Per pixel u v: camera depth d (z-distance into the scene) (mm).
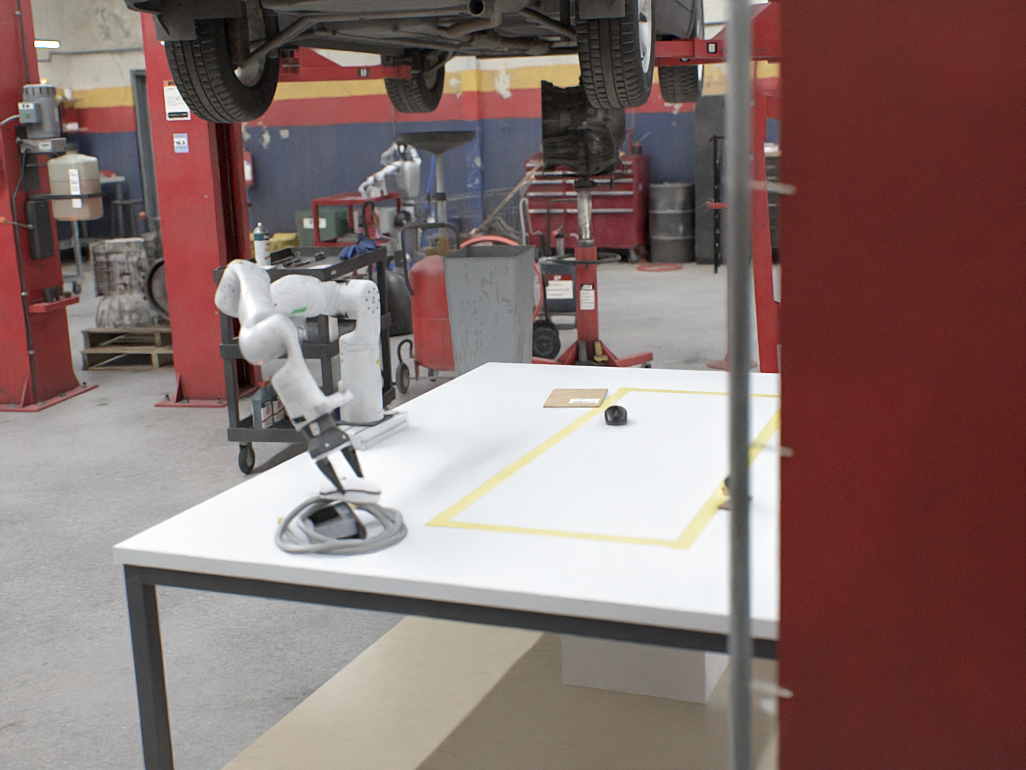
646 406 3302
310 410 2343
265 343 2347
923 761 1370
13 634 3995
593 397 3407
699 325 8947
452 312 5797
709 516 2413
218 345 7036
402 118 13599
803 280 1310
